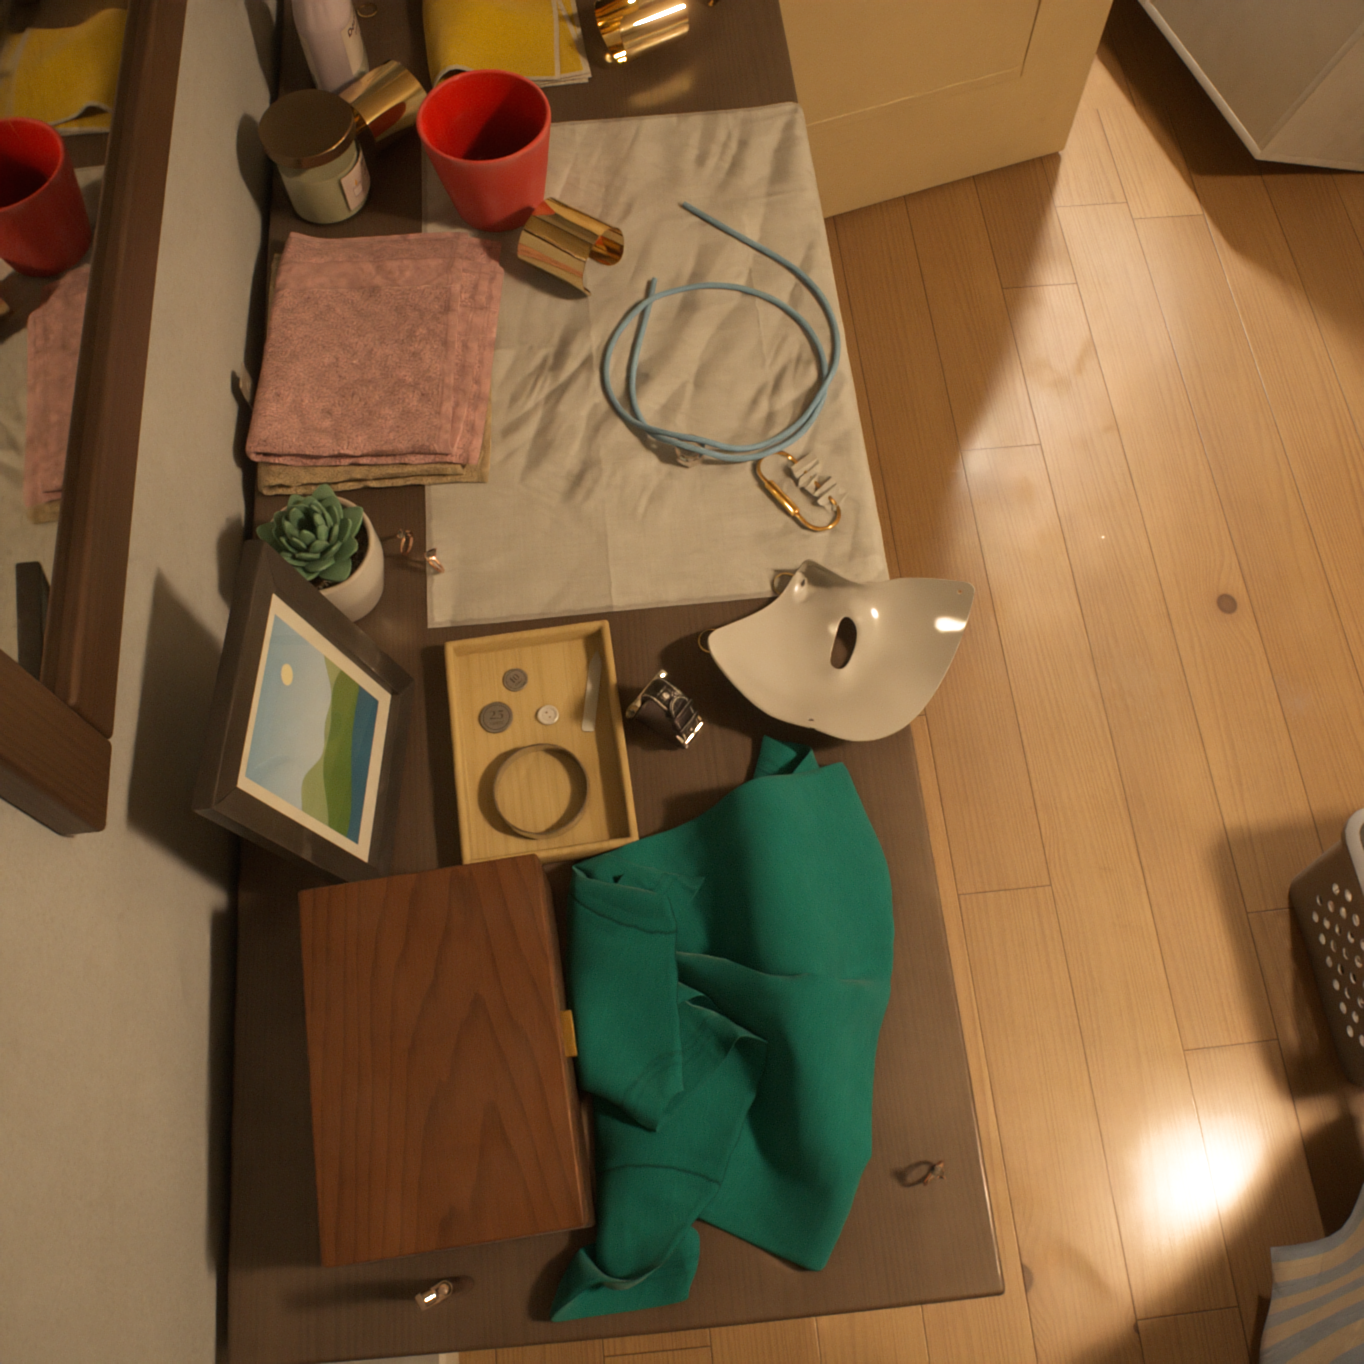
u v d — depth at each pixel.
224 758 0.697
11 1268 0.551
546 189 1.119
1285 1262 1.448
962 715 1.802
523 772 0.905
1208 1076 1.606
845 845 0.859
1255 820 1.737
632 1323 0.770
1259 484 1.946
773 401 1.029
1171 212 2.159
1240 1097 1.595
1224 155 2.210
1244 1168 1.562
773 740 0.905
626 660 0.943
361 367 1.009
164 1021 0.754
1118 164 2.202
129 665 0.754
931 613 0.928
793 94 1.163
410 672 0.941
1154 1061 1.614
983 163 2.157
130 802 0.737
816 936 0.810
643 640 0.949
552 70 1.169
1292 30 1.936
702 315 1.063
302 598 0.786
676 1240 0.763
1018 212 2.160
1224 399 2.007
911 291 2.095
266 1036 0.839
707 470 1.004
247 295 1.065
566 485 1.000
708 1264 0.783
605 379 1.033
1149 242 2.133
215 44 1.023
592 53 1.187
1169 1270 1.517
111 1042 0.679
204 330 0.945
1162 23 2.142
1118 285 2.097
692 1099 0.805
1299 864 1.712
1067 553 1.901
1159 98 2.264
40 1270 0.576
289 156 1.028
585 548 0.978
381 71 1.109
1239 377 2.024
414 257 1.052
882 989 0.826
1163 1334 1.490
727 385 1.036
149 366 0.827
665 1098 0.794
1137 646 1.841
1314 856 1.716
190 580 0.872
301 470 0.987
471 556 0.977
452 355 1.011
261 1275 0.782
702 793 0.902
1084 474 1.955
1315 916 1.680
